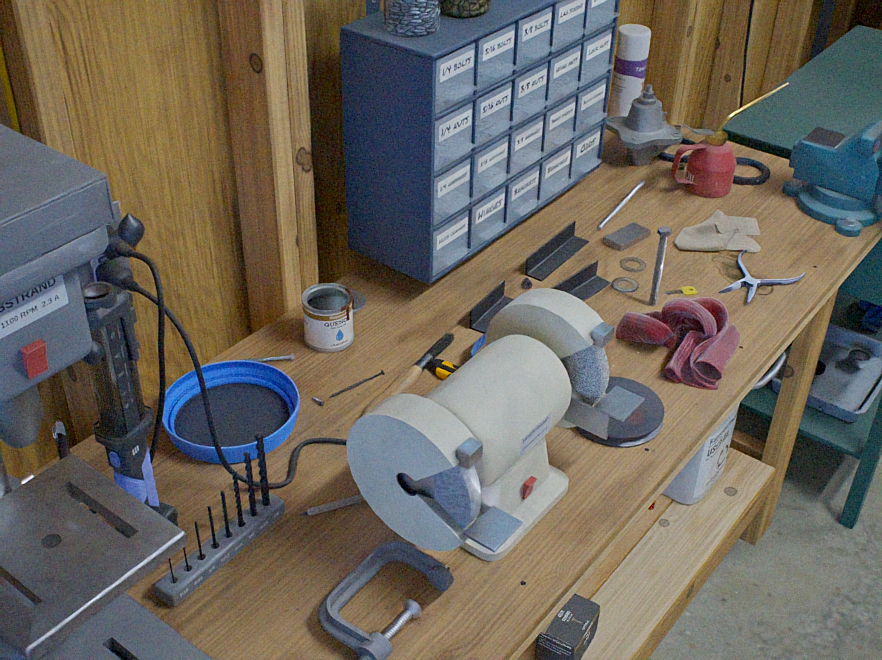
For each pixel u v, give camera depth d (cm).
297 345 154.3
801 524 247.4
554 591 118.1
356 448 115.2
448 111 146.1
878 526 247.2
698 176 190.8
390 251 161.5
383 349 153.8
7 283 69.2
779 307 164.2
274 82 141.0
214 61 143.1
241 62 141.6
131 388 109.7
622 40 205.3
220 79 145.2
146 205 143.2
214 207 153.7
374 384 147.3
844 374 258.4
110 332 104.1
